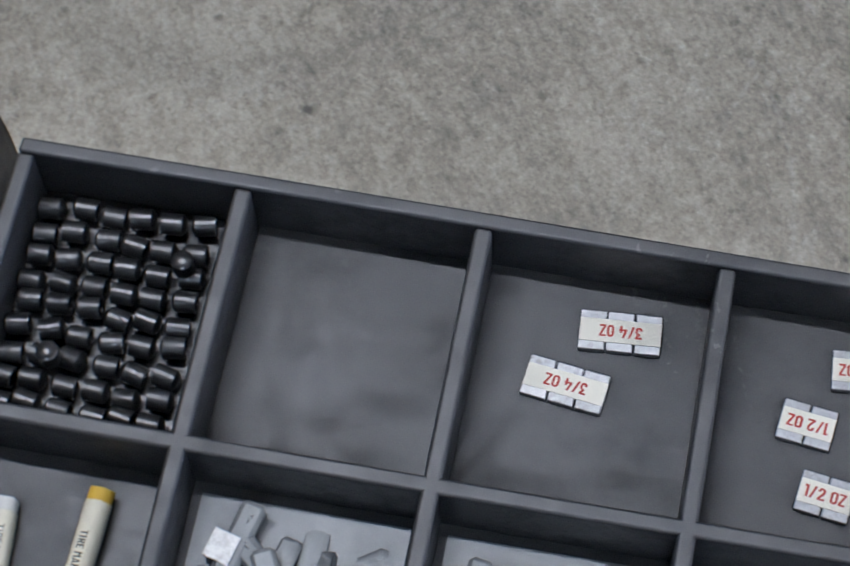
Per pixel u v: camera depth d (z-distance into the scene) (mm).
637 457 977
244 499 961
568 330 1002
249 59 2045
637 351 995
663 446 980
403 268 1011
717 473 975
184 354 984
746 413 988
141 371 972
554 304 1007
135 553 949
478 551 955
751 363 998
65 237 999
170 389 972
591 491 969
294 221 1006
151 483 962
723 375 995
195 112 2019
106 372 971
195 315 996
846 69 2067
